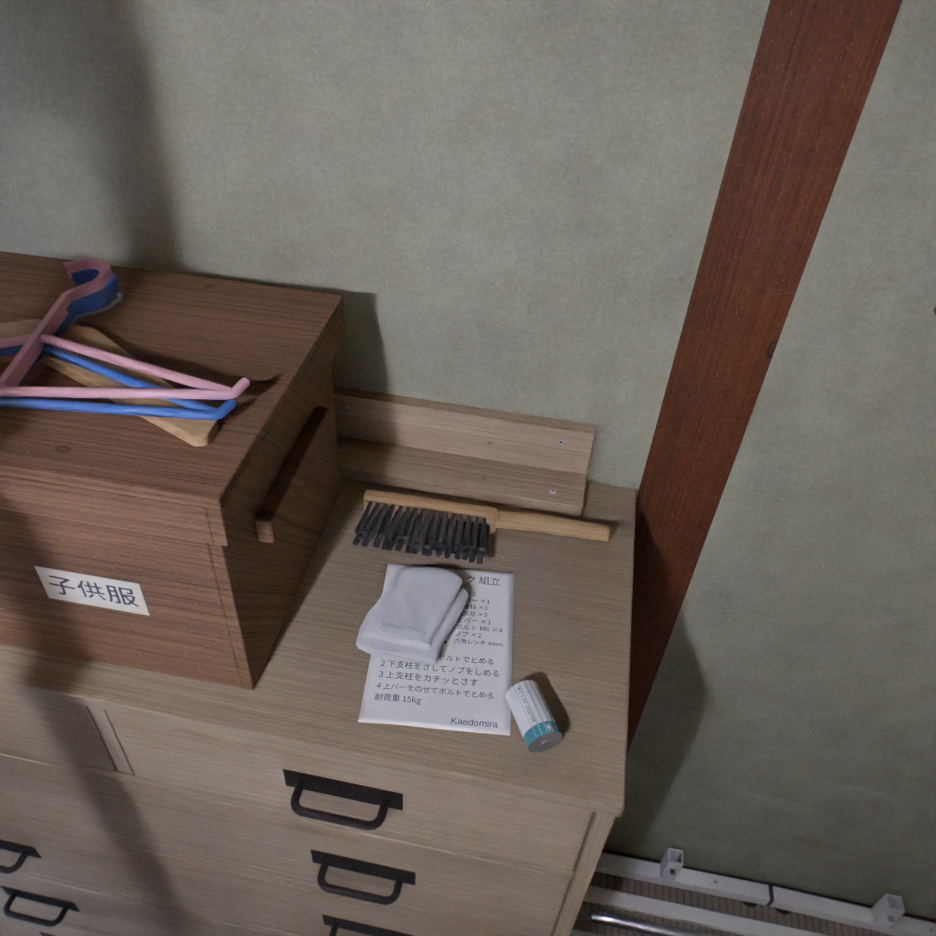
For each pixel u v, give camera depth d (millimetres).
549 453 1013
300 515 850
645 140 763
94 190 913
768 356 884
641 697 1337
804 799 1445
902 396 886
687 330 882
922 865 1514
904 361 859
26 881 1206
